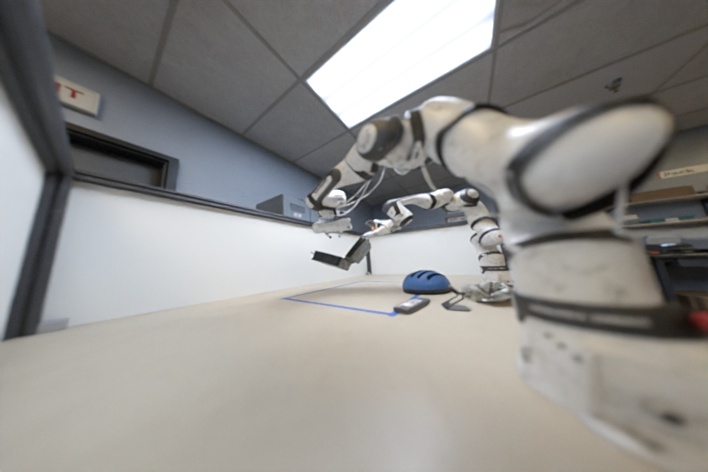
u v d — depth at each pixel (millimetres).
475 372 232
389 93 1391
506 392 196
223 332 409
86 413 190
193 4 881
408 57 1148
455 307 526
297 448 145
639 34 1077
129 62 1115
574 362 167
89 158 1070
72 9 881
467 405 181
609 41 1107
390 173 2680
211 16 925
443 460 133
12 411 197
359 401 192
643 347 149
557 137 145
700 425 127
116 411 191
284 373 246
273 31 995
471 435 150
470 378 221
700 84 1424
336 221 838
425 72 1245
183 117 1404
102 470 135
